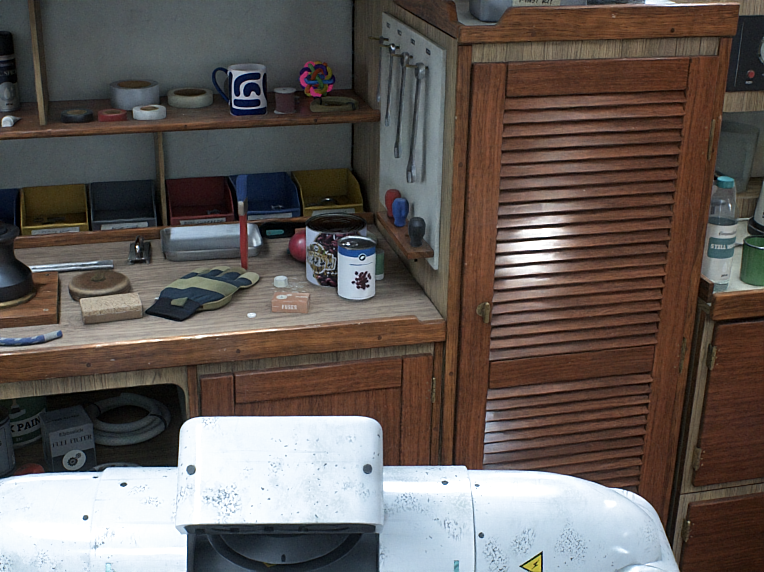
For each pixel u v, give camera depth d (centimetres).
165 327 208.7
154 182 272.2
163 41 260.1
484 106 198.3
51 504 72.9
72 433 225.3
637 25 199.6
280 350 206.1
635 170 212.0
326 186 280.5
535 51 198.5
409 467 77.2
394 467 77.1
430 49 206.8
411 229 214.6
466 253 208.6
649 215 215.3
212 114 249.1
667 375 230.8
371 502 66.8
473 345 216.4
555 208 209.8
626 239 216.3
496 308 215.0
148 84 256.9
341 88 274.9
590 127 205.4
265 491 66.5
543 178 207.4
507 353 219.5
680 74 205.5
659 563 75.5
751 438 242.9
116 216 264.9
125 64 259.9
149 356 200.1
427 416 219.9
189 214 267.1
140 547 71.6
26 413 236.5
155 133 257.9
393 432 220.1
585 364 224.6
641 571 74.1
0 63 244.9
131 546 71.6
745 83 263.2
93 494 73.6
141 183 268.4
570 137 205.7
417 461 223.4
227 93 260.5
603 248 216.4
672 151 211.3
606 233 215.6
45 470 230.2
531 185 206.6
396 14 231.3
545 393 224.8
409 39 219.9
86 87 259.6
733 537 252.7
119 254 243.0
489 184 204.3
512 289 215.1
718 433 240.1
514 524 73.3
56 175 265.6
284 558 72.1
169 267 236.5
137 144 267.6
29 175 264.0
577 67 199.9
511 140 203.0
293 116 244.1
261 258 242.2
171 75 263.5
